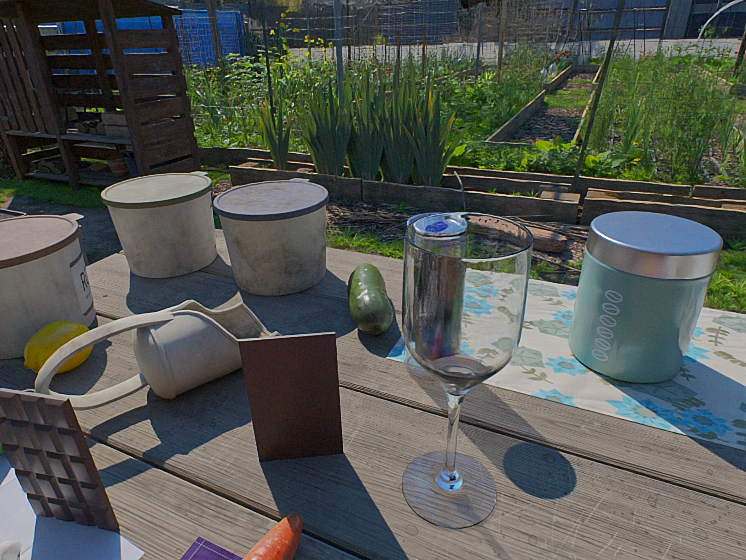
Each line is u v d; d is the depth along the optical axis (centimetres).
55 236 54.5
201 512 35.7
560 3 1487.5
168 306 63.4
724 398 44.7
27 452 32.2
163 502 36.6
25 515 35.9
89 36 383.4
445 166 327.4
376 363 51.1
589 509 34.9
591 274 46.3
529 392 46.2
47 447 31.3
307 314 60.5
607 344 46.4
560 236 259.3
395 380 48.5
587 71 1269.4
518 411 44.1
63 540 34.0
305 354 35.4
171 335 44.0
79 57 406.1
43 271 51.9
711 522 33.7
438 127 317.2
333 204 347.9
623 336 45.1
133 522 35.1
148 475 38.9
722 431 41.1
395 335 55.7
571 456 39.3
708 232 44.0
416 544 32.9
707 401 44.4
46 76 356.6
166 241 68.2
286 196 65.4
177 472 39.4
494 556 32.0
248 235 60.7
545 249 259.6
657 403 44.3
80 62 408.0
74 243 55.9
